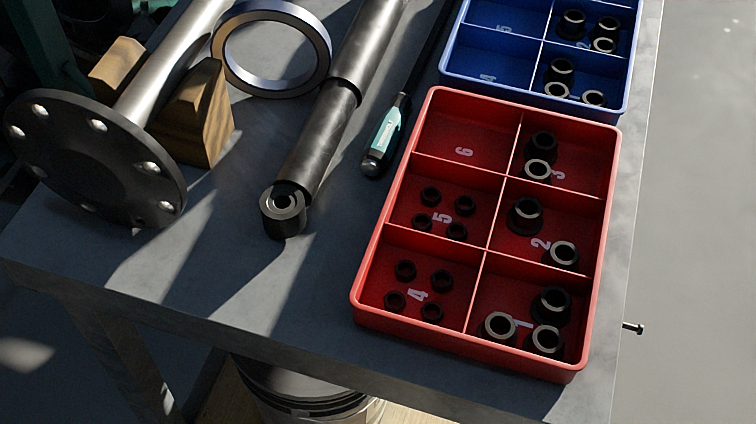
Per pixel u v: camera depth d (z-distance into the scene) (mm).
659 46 2488
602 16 1107
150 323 903
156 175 785
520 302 846
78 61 2106
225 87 936
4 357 1775
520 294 853
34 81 2339
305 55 1094
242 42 1109
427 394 810
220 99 931
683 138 2238
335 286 858
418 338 804
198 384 1551
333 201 933
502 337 785
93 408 1703
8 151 1908
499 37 1075
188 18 940
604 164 971
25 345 1794
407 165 927
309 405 1185
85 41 2008
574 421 766
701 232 2029
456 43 1097
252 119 1015
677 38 2514
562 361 803
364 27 1042
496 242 895
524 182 903
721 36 2524
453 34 1052
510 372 798
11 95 1702
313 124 936
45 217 910
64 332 1817
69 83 1554
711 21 2571
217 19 971
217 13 970
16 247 883
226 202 929
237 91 1047
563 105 985
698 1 2636
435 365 801
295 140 933
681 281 1934
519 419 787
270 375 1154
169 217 849
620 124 1021
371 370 798
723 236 2023
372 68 1022
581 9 1130
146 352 1175
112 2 1801
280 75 1068
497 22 1142
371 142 948
